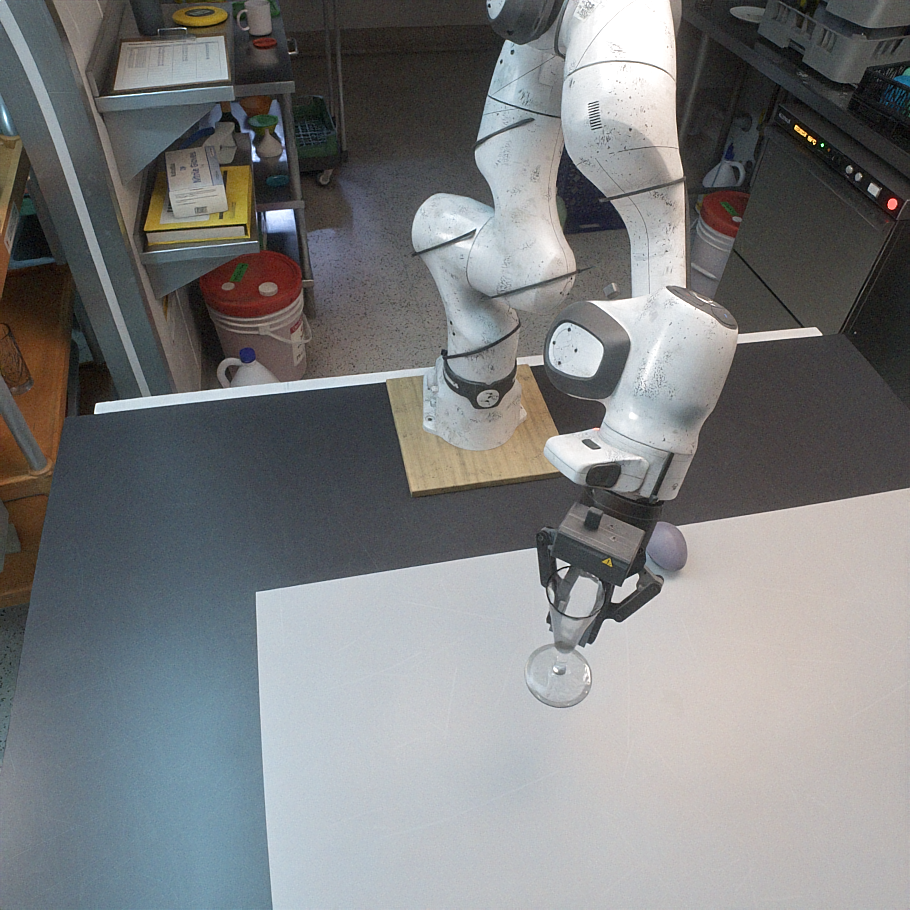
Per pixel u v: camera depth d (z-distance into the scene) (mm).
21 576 1602
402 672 935
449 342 1082
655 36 625
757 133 3159
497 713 904
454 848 796
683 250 718
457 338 1052
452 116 3900
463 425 1162
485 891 767
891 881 788
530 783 848
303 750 861
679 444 614
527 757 869
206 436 1203
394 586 1021
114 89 1272
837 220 1936
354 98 4019
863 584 1062
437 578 1034
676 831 817
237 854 779
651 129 638
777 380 1376
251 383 2057
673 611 1017
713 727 904
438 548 1071
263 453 1184
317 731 878
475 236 935
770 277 2274
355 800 826
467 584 1029
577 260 2968
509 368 1099
